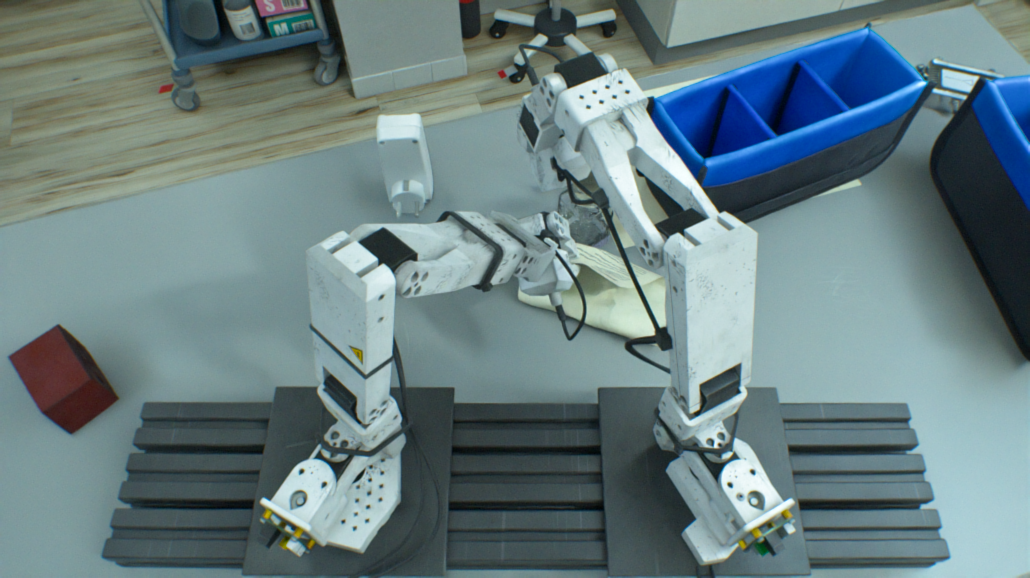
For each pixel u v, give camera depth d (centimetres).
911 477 62.5
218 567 61.2
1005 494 65.1
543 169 64.0
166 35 183.6
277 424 63.5
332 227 80.2
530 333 73.5
